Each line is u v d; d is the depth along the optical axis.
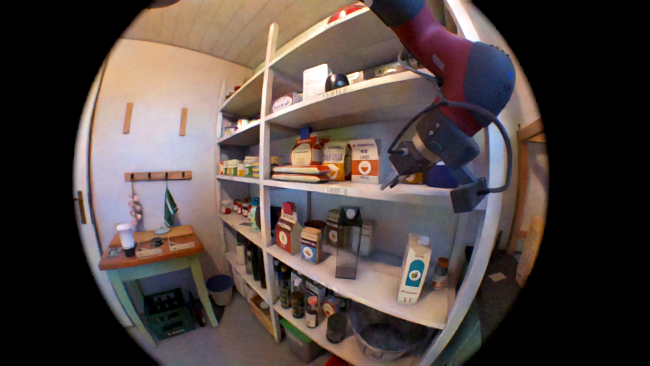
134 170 0.732
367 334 0.522
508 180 0.106
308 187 0.505
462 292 0.215
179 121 0.958
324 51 0.543
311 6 0.673
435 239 0.502
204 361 0.496
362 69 0.653
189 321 0.704
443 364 0.183
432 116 0.186
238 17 0.702
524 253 0.155
